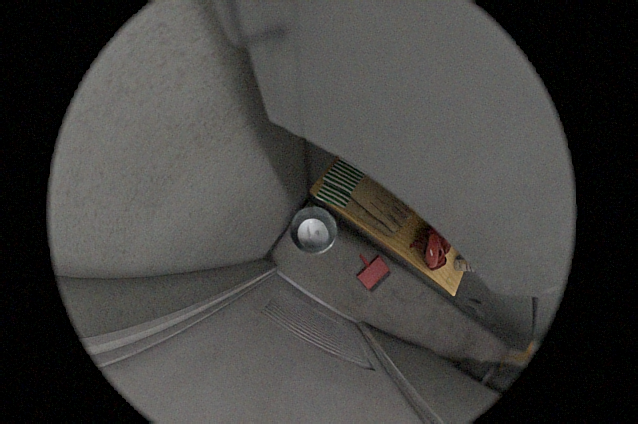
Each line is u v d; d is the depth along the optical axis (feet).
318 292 3.345
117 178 0.233
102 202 0.181
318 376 0.843
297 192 2.577
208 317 0.847
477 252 0.313
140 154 0.302
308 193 3.328
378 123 0.283
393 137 0.288
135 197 0.355
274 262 3.527
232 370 0.516
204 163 0.674
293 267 3.500
